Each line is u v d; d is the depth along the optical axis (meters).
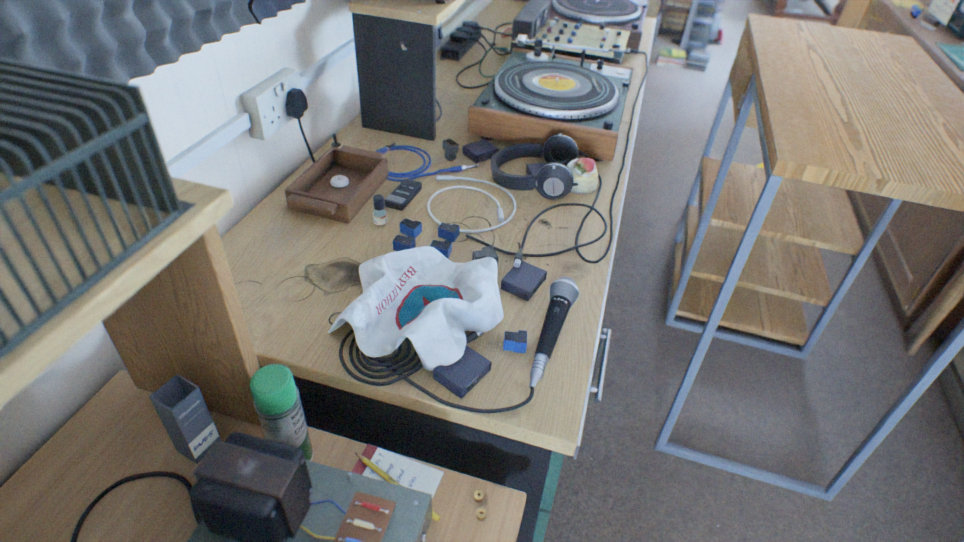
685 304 2.117
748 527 1.537
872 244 1.701
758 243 2.119
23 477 0.726
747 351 2.039
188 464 0.753
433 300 0.906
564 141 1.245
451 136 1.383
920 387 1.293
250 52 1.031
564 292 0.907
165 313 0.696
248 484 0.574
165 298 0.676
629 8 1.961
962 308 2.046
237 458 0.595
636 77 1.757
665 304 2.205
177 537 0.680
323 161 1.182
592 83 1.419
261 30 1.047
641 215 2.673
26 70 0.460
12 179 0.371
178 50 0.846
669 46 4.590
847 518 1.575
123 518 0.694
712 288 2.197
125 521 0.691
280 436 0.696
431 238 1.064
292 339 0.852
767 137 1.210
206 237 0.593
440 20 1.196
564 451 0.760
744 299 2.159
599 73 1.474
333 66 1.292
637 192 2.830
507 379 0.819
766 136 1.221
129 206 0.535
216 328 0.684
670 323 2.109
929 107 1.334
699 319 2.085
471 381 0.789
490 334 0.885
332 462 0.767
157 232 0.502
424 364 0.793
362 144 1.325
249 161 1.096
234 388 0.759
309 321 0.883
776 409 1.848
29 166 0.380
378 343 0.846
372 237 1.056
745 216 1.854
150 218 0.522
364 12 1.209
